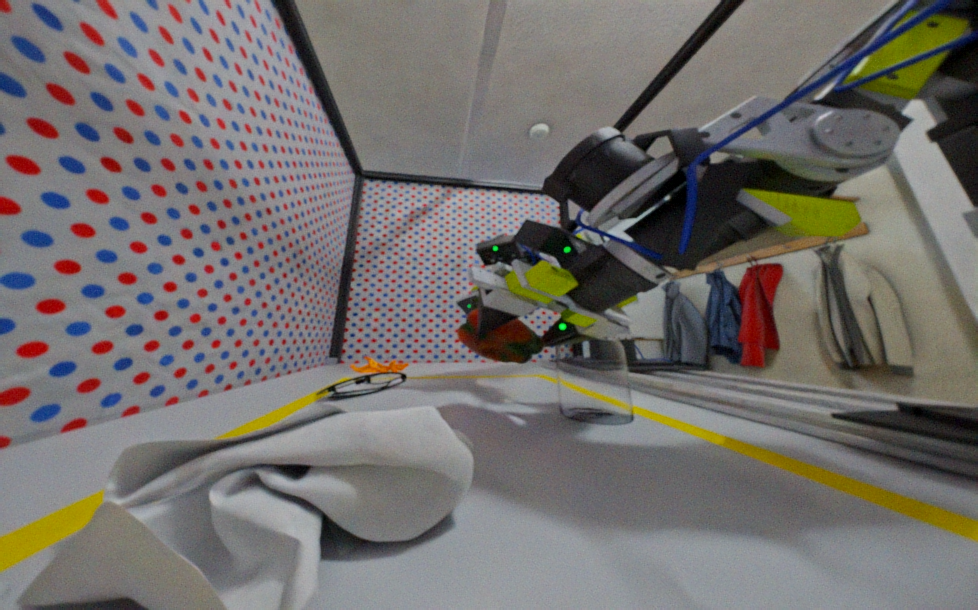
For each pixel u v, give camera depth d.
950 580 0.096
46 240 0.221
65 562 0.079
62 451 0.199
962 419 0.180
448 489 0.122
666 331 1.979
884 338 1.054
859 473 0.173
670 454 0.200
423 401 0.362
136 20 0.278
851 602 0.088
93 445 0.210
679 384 0.374
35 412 0.219
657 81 0.650
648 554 0.107
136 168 0.284
